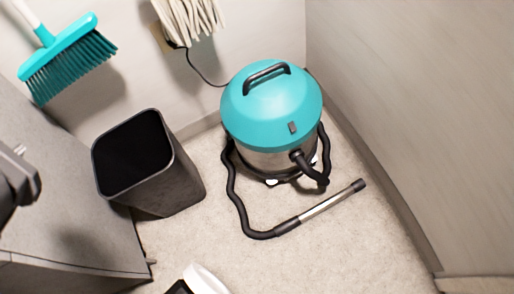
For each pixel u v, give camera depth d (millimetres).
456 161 535
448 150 553
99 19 602
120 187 895
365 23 641
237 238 1021
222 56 930
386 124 794
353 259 916
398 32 541
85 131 892
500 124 358
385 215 963
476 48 345
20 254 381
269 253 979
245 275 955
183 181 874
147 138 951
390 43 590
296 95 735
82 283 629
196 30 677
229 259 990
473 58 364
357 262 909
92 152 813
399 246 901
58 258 492
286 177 1002
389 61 632
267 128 739
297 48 1065
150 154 1028
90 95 785
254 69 780
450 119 505
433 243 767
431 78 511
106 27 634
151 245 1056
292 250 970
